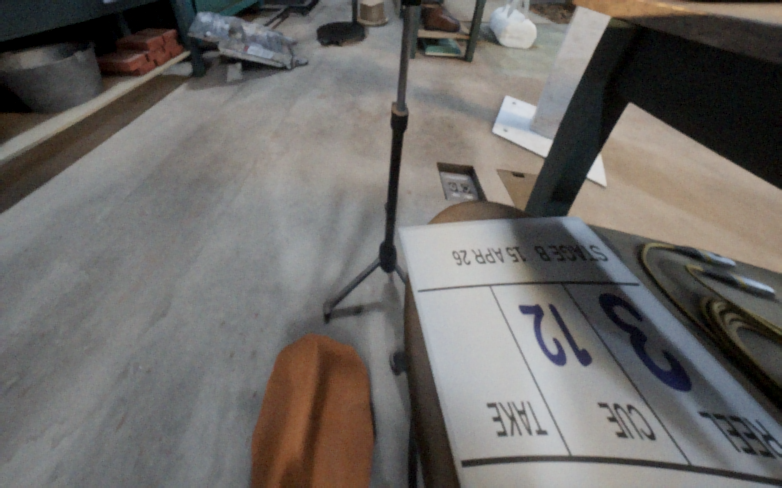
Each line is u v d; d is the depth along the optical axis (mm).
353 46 2123
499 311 282
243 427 543
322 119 1287
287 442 491
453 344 261
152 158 1092
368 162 1044
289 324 640
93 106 1106
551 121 1123
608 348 270
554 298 294
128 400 583
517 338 268
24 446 568
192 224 846
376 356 599
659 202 934
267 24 2317
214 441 536
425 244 330
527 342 266
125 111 1384
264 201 902
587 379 254
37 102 1044
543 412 238
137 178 1010
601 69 478
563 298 295
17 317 711
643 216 888
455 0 3471
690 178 1027
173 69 1796
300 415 508
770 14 308
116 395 590
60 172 1062
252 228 825
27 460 557
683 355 275
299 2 3536
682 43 381
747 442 246
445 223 353
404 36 394
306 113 1332
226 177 993
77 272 767
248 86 1578
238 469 515
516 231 347
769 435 251
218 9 2068
